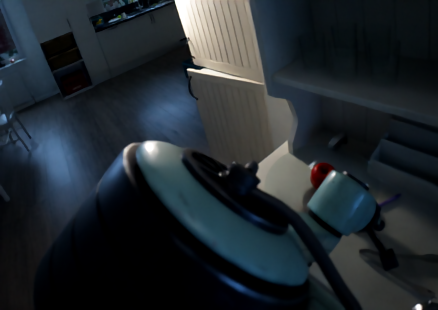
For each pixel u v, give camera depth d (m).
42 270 0.091
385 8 0.572
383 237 0.462
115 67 4.691
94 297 0.070
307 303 0.074
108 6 5.113
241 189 0.105
